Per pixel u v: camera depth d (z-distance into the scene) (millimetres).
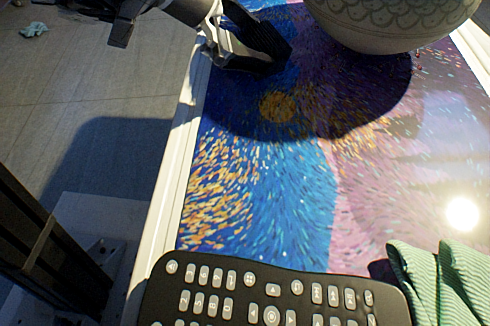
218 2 406
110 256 627
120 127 1461
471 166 339
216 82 449
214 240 300
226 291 249
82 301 535
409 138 367
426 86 423
